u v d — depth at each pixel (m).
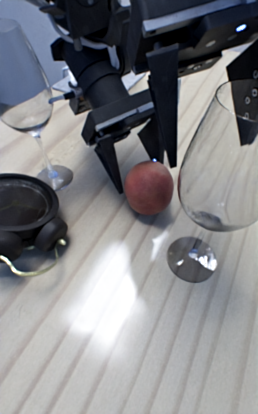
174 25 0.128
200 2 0.124
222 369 0.239
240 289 0.290
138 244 0.331
